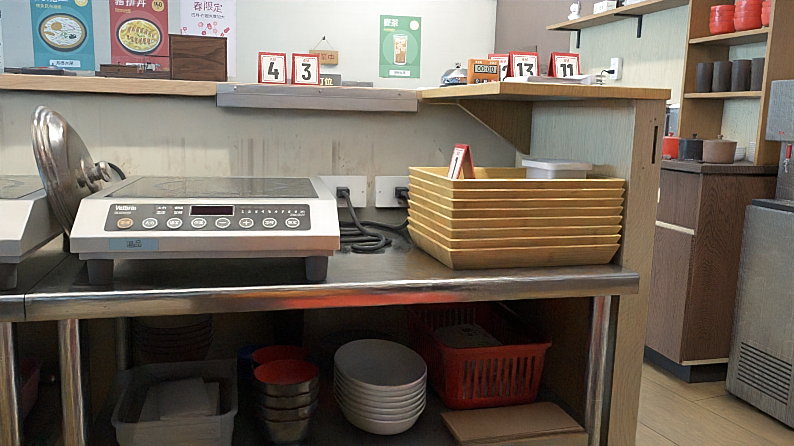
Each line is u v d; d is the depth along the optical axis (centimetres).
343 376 122.7
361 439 120.8
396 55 558.1
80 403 102.1
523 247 118.5
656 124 121.7
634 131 120.9
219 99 145.9
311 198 111.6
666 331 273.6
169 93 144.9
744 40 280.5
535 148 160.0
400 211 166.3
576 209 120.2
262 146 155.4
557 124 149.0
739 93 267.9
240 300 101.8
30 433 119.6
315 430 123.7
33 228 100.2
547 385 155.4
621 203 124.8
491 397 134.1
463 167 131.5
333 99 152.0
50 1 489.3
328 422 127.0
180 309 99.8
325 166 159.8
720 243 260.9
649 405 249.1
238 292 101.6
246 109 153.2
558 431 123.0
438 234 119.7
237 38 525.4
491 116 159.1
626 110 122.9
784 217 231.1
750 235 246.4
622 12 359.1
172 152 150.8
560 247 120.5
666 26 346.4
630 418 131.1
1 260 95.5
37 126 109.9
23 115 142.2
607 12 367.3
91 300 96.5
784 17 251.2
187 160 151.9
